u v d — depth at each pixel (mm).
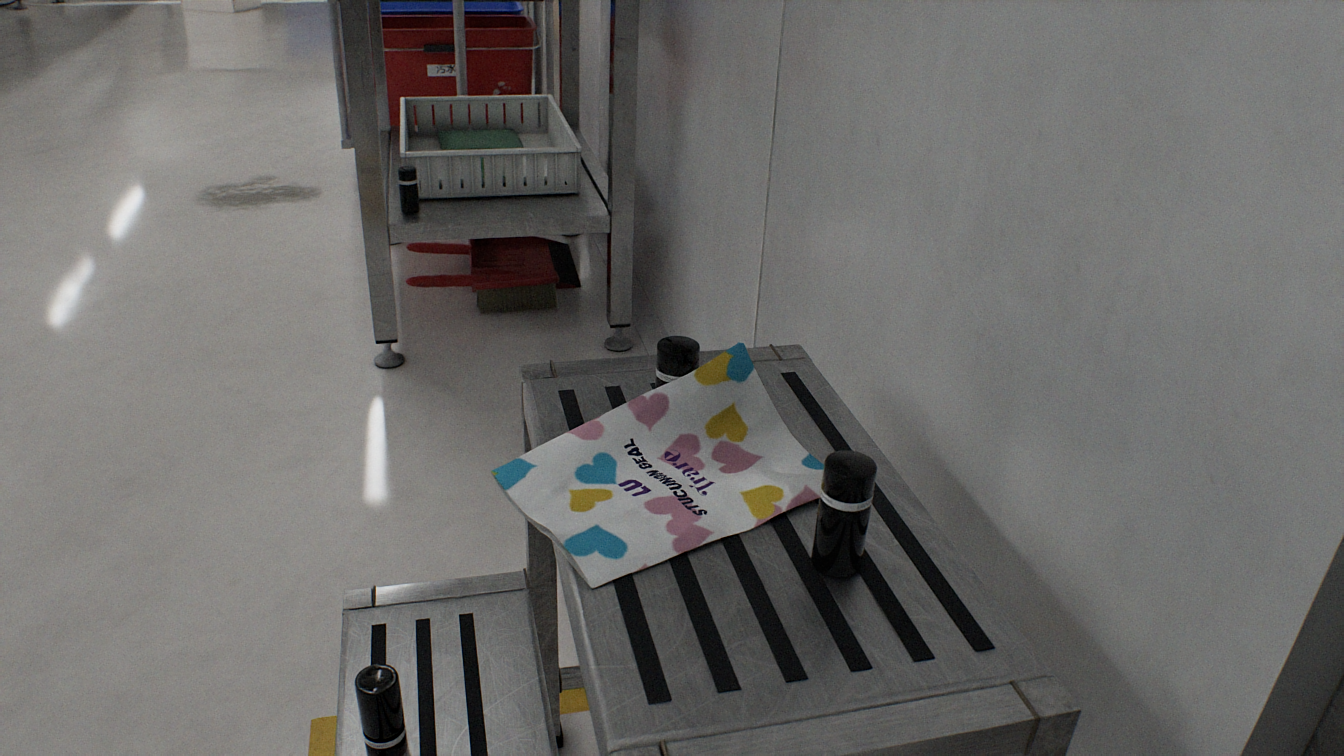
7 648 1052
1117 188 574
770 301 1196
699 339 1530
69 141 2759
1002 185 691
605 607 548
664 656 517
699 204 1470
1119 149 569
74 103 3143
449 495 1346
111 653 1056
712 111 1368
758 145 1192
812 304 1063
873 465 555
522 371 785
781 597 562
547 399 747
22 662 1035
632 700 489
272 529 1261
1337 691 498
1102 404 603
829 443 710
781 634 534
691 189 1507
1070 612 651
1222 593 516
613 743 465
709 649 521
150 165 2584
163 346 1688
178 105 3155
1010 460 709
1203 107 503
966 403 764
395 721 684
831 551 569
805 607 555
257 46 4061
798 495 639
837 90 954
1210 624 526
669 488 640
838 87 951
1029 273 668
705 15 1364
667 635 531
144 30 4326
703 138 1422
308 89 3405
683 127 1525
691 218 1521
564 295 1948
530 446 806
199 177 2508
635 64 1517
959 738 481
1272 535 481
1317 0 429
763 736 473
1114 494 598
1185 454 536
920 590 572
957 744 483
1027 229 666
